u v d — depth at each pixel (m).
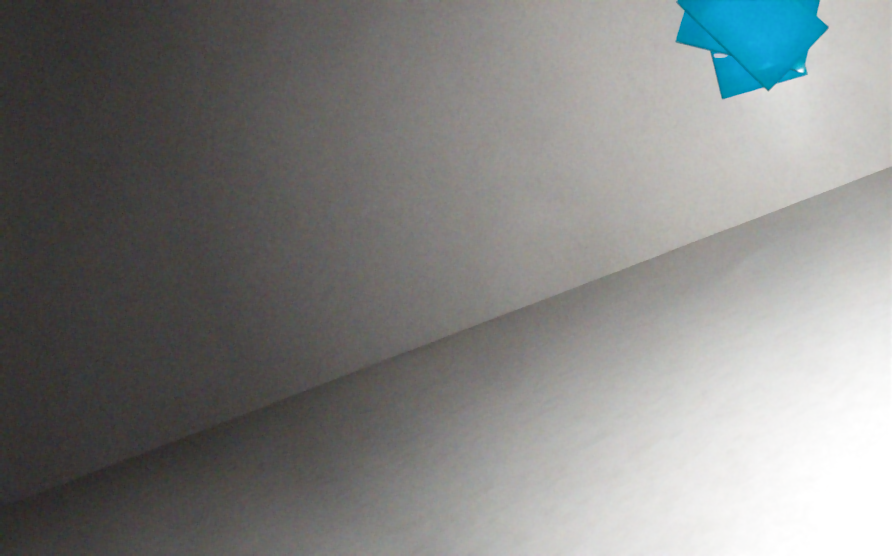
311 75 0.452
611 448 0.135
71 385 0.384
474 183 0.424
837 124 0.435
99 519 0.243
